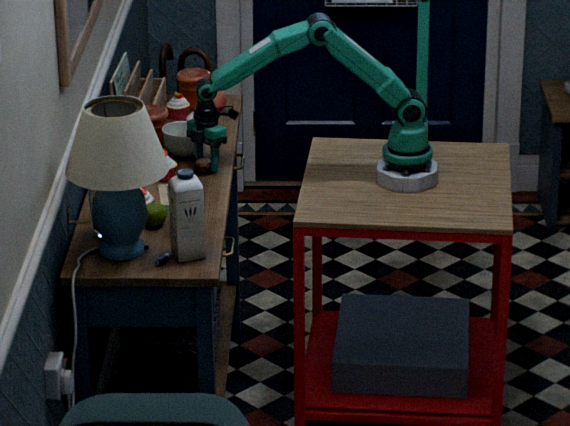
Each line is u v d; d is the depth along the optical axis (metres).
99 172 3.709
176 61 5.944
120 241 3.850
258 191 6.136
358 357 4.510
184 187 3.780
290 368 4.947
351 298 4.826
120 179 3.709
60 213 3.954
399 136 4.340
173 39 5.907
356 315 4.730
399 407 4.457
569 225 5.839
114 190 3.711
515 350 5.031
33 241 3.566
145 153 3.732
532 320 5.203
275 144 6.143
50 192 3.802
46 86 3.749
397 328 4.657
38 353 3.648
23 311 3.466
